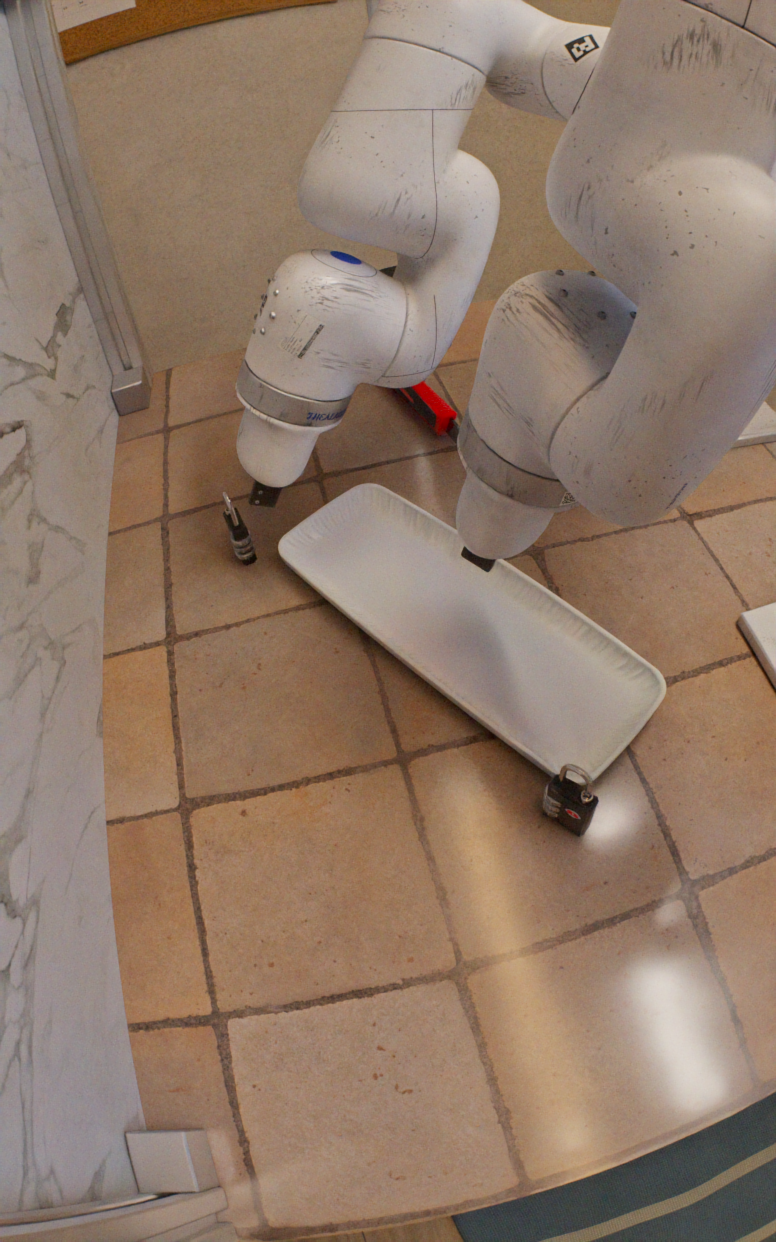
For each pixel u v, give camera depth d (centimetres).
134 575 57.1
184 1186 25.6
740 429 24.9
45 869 32.5
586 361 26.3
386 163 32.6
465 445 34.6
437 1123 30.3
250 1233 26.2
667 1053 30.9
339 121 32.0
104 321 67.1
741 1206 65.8
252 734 46.7
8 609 36.5
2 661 34.3
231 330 181.8
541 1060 31.9
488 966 35.8
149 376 74.7
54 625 43.4
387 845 41.1
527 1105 30.3
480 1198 27.0
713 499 56.0
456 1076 32.0
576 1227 70.4
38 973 27.5
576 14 120.6
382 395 69.0
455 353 73.0
